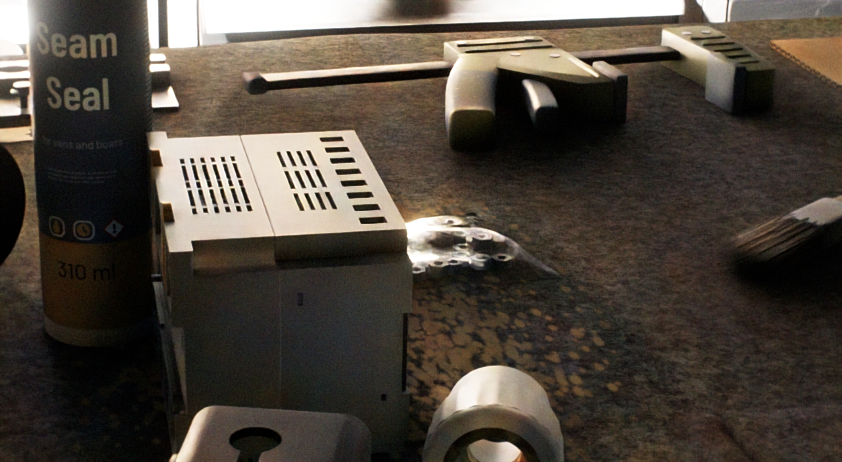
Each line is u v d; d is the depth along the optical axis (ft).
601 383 2.299
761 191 3.010
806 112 3.446
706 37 3.634
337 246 1.992
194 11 6.590
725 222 2.866
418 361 2.349
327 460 1.639
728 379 2.319
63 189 2.284
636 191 2.996
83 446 2.108
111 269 2.326
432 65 3.514
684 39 3.632
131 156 2.289
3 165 2.547
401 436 2.066
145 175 2.322
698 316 2.509
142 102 2.284
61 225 2.305
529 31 3.983
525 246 2.747
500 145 3.212
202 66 3.654
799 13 7.199
